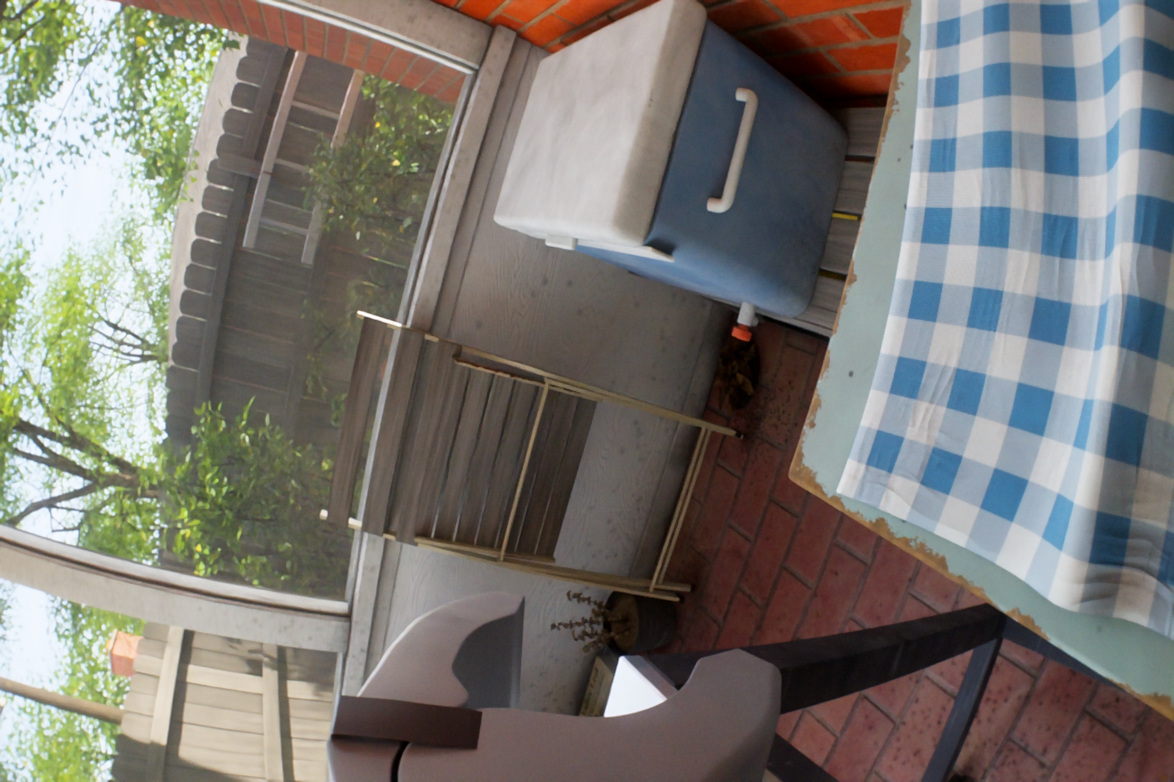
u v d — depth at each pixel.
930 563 0.194
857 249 0.249
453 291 1.204
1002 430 0.176
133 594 0.995
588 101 0.779
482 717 0.110
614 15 0.898
